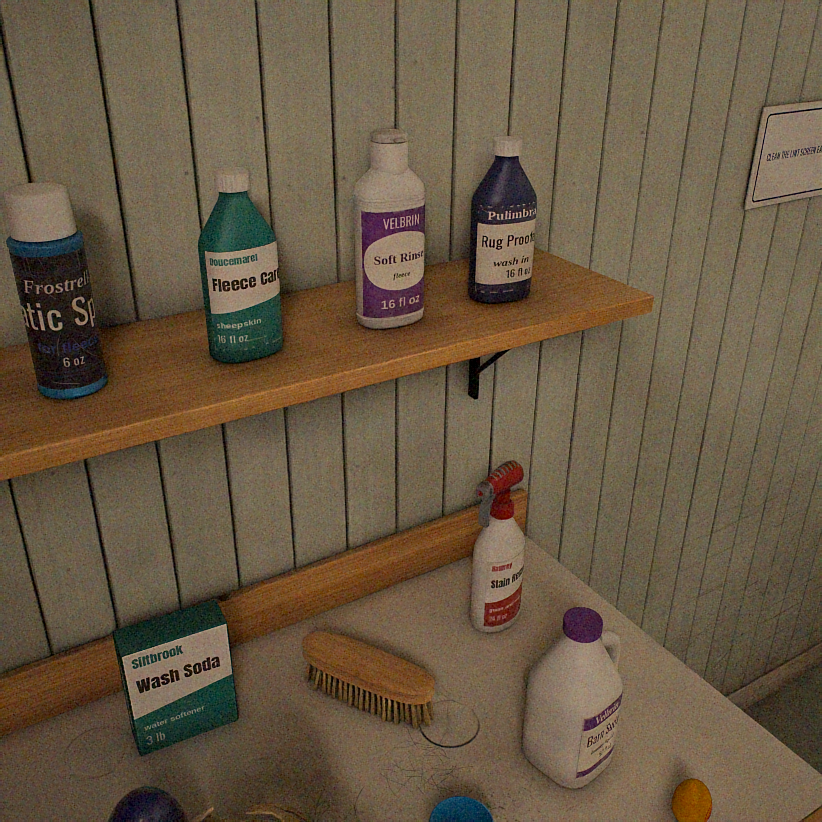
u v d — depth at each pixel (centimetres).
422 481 138.1
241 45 96.3
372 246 95.4
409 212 95.1
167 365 91.5
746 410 179.0
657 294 149.8
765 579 213.7
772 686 239.8
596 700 101.5
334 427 124.5
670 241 146.6
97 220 95.7
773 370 178.4
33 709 114.7
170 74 93.6
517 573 128.7
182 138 97.0
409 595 139.5
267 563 128.1
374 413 127.4
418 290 100.4
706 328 160.9
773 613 223.6
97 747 112.6
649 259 145.2
